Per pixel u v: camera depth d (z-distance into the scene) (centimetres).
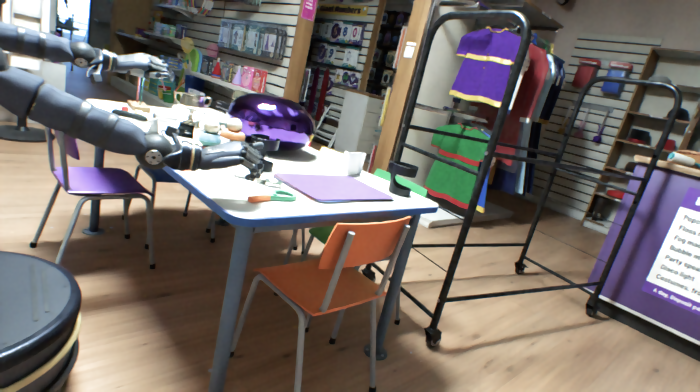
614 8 464.0
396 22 664.3
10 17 274.7
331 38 565.6
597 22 476.3
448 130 346.7
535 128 385.3
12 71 70.3
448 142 346.2
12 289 99.4
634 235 221.1
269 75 437.2
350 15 549.9
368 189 131.2
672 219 209.4
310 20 408.3
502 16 141.2
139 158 82.2
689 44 417.8
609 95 467.0
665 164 209.2
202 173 109.4
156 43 622.3
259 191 105.7
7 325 88.0
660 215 212.9
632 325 225.7
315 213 99.1
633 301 221.8
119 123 78.8
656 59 433.3
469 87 331.5
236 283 95.7
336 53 570.6
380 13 523.4
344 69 559.3
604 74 470.3
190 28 575.4
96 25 1104.2
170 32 555.4
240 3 477.7
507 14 139.2
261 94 151.4
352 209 109.3
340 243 101.4
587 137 483.6
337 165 161.4
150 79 582.5
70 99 74.4
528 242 259.0
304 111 154.2
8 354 81.4
